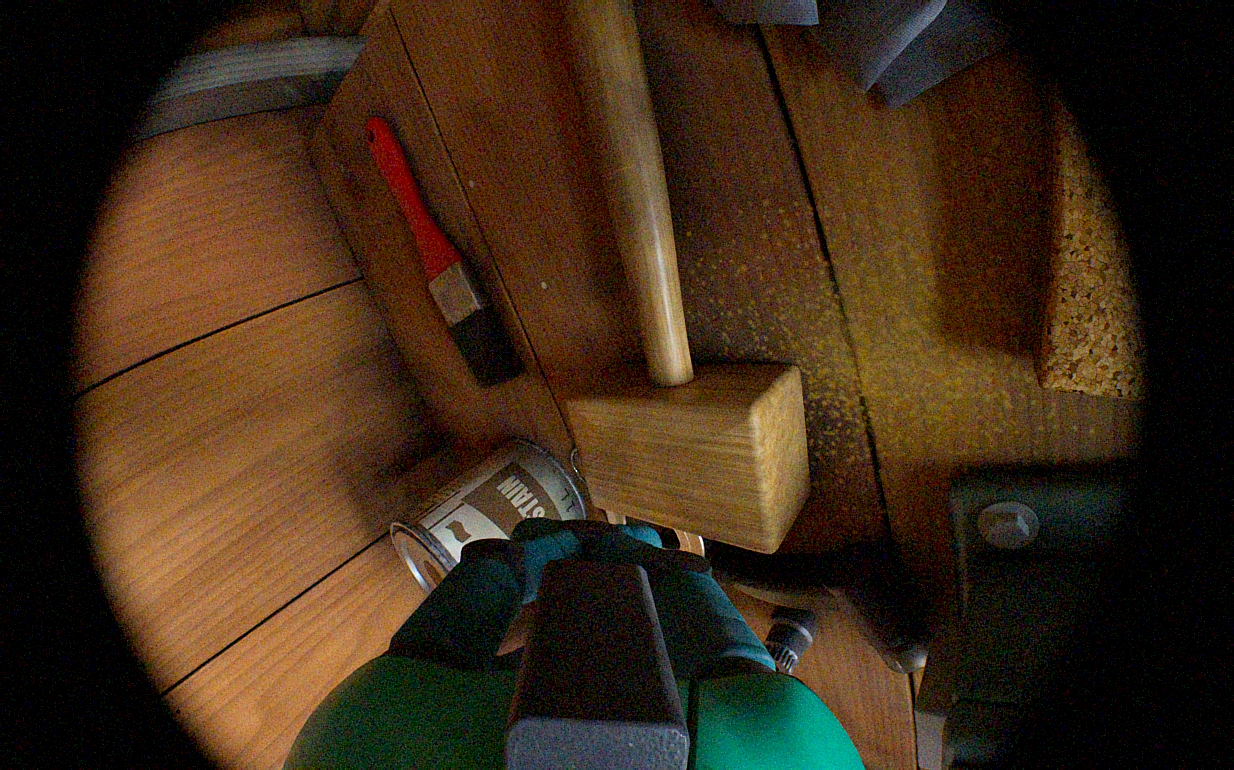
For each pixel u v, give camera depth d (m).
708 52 0.187
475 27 0.252
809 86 0.171
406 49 0.296
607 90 0.190
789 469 0.217
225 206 0.388
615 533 0.148
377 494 0.471
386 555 0.471
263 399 0.404
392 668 0.065
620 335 0.289
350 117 0.367
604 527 0.154
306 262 0.439
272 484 0.403
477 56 0.261
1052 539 0.166
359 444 0.462
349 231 0.450
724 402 0.200
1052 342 0.134
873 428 0.216
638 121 0.193
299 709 0.393
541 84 0.244
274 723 0.375
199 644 0.343
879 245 0.181
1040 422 0.169
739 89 0.187
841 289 0.199
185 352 0.361
